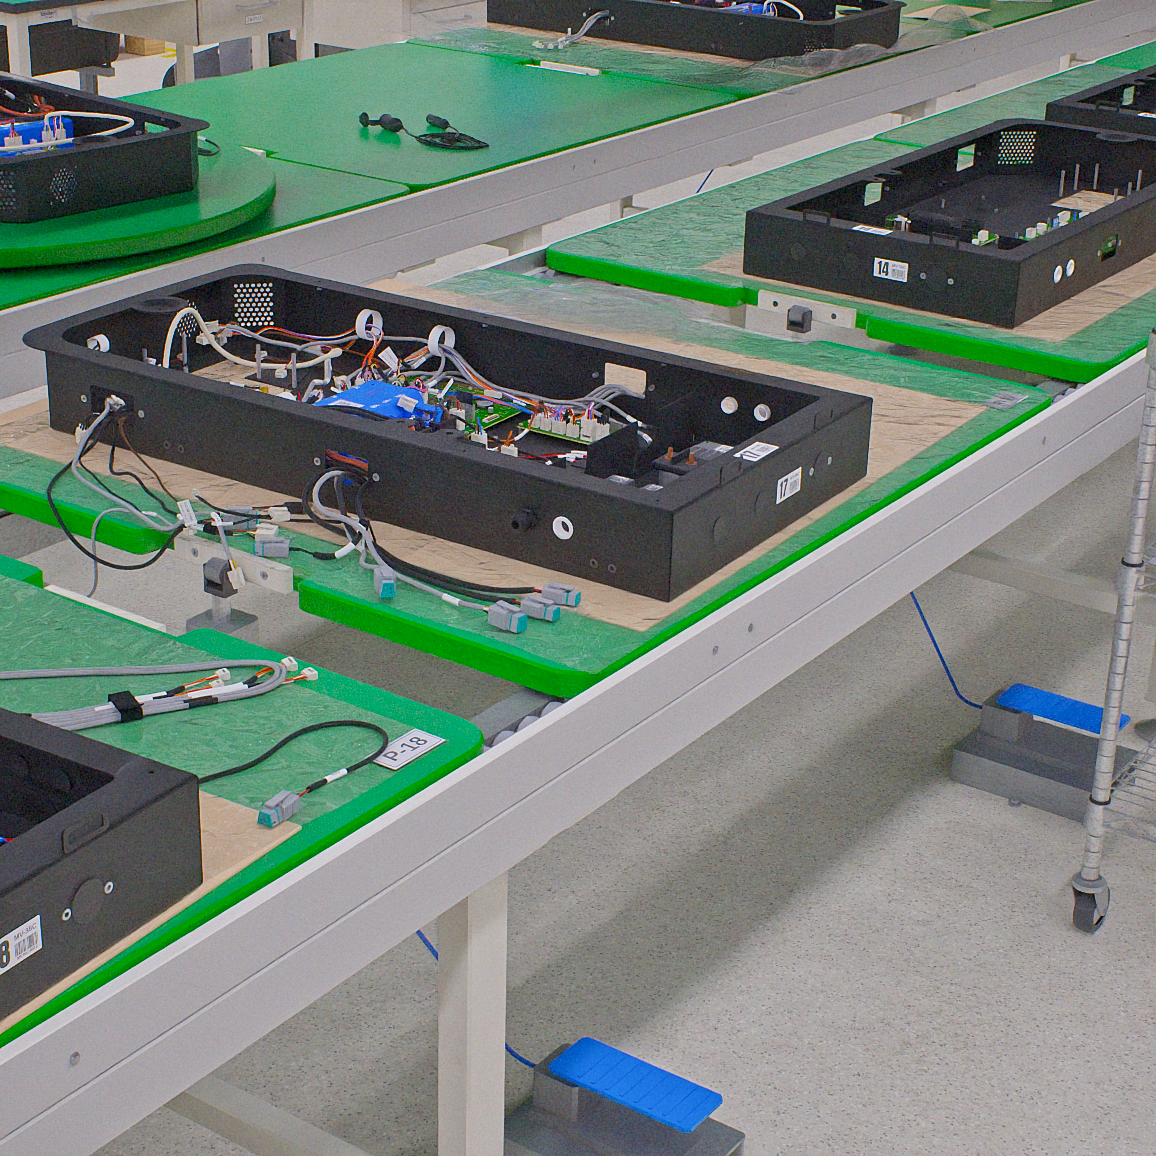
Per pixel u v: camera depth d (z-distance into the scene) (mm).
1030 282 3166
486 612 2185
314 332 2988
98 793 1643
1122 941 3162
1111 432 3053
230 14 6256
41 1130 1571
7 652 2103
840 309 3250
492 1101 2155
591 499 2250
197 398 2515
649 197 7217
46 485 2507
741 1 5413
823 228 3285
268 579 2323
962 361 5671
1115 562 4461
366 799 1859
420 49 5119
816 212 3284
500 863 1998
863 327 3250
